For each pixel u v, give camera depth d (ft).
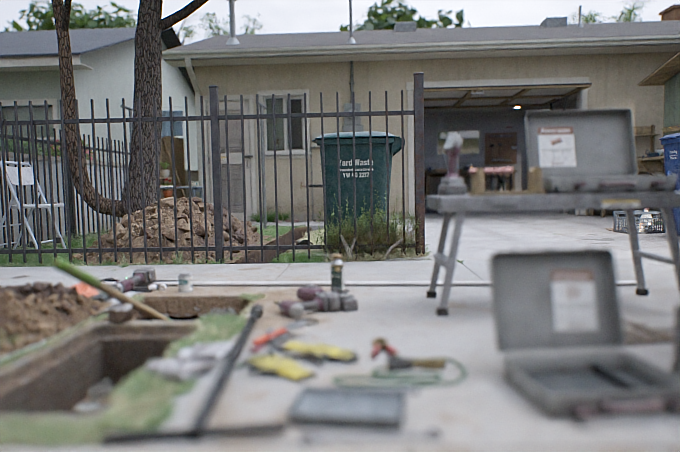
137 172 19.756
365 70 30.371
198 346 5.776
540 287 5.487
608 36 28.419
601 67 29.821
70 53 18.874
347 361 5.677
